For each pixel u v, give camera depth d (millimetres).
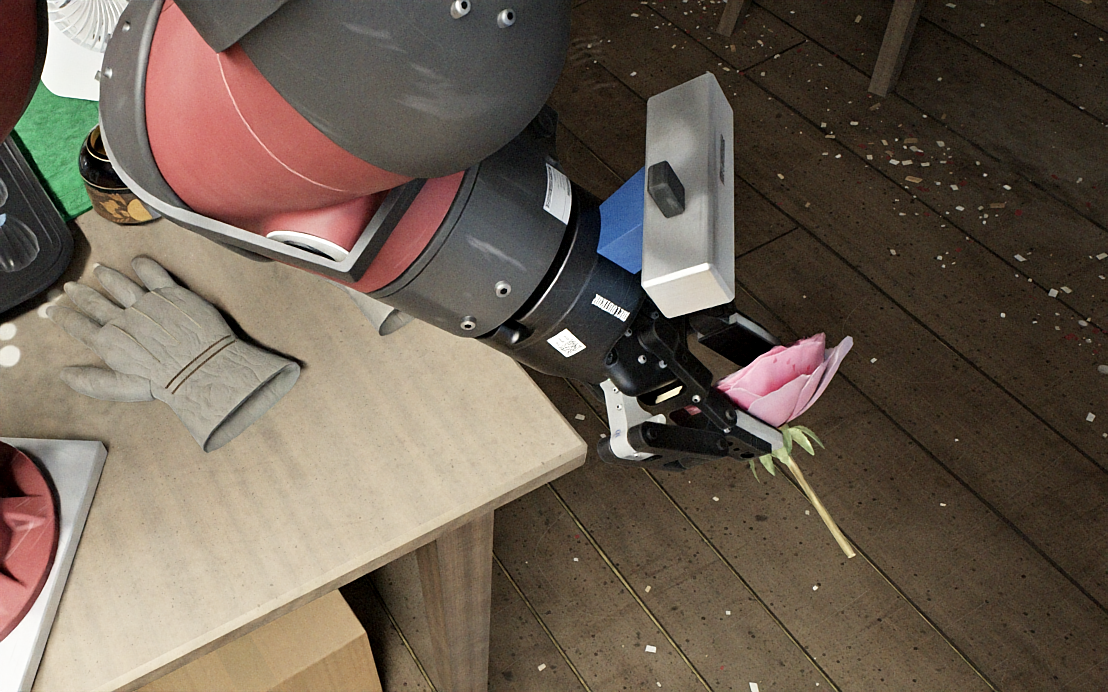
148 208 849
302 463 694
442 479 663
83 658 648
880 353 1514
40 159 941
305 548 657
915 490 1387
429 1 204
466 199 348
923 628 1286
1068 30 1786
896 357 1505
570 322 389
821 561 1362
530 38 222
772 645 1315
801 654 1300
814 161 1747
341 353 740
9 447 724
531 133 384
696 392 429
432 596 909
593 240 378
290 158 258
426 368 716
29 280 823
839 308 1573
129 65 311
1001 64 1781
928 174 1680
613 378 412
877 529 1368
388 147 234
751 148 1795
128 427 746
